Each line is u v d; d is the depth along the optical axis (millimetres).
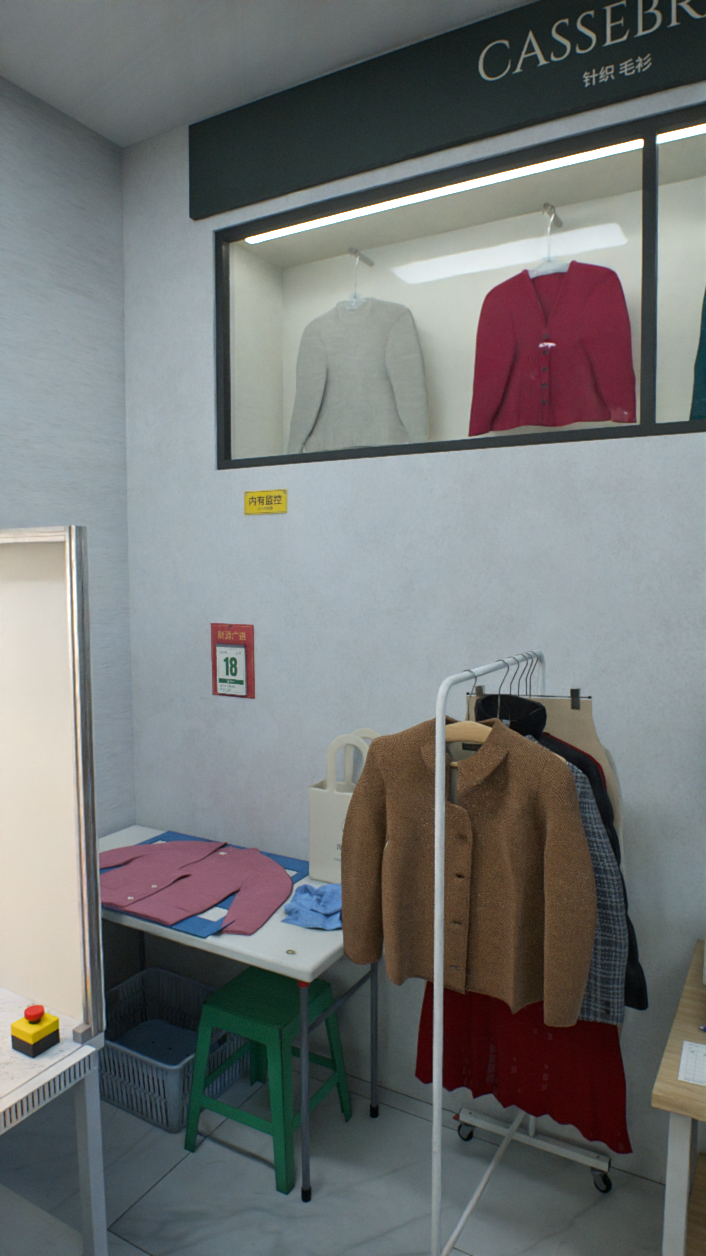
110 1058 2456
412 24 2223
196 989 2808
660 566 2057
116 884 2413
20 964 1779
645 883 2128
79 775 1589
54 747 1666
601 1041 1923
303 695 2643
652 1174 2166
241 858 2633
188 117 2695
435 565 2375
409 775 1705
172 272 2805
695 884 2064
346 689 2559
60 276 2675
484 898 1662
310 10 2163
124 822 3027
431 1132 2375
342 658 2558
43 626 1658
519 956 1600
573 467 2152
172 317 2818
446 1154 2282
